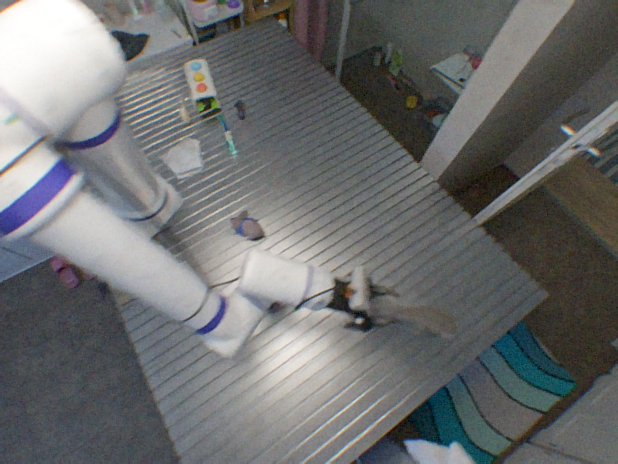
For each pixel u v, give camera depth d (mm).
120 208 819
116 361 1685
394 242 1157
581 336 1730
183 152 1292
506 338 1709
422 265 1132
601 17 960
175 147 1316
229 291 1083
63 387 1634
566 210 2052
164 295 550
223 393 954
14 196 371
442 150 1408
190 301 587
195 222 1194
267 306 740
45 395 1619
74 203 431
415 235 1168
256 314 717
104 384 1639
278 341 1015
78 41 381
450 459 764
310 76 1516
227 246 1152
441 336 1020
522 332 1723
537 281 1859
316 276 656
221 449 895
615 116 836
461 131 1265
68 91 390
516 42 931
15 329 1755
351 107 1432
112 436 1544
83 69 393
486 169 2064
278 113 1419
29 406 1598
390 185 1266
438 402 1591
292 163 1305
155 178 818
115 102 496
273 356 1008
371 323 702
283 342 1014
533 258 1918
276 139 1357
